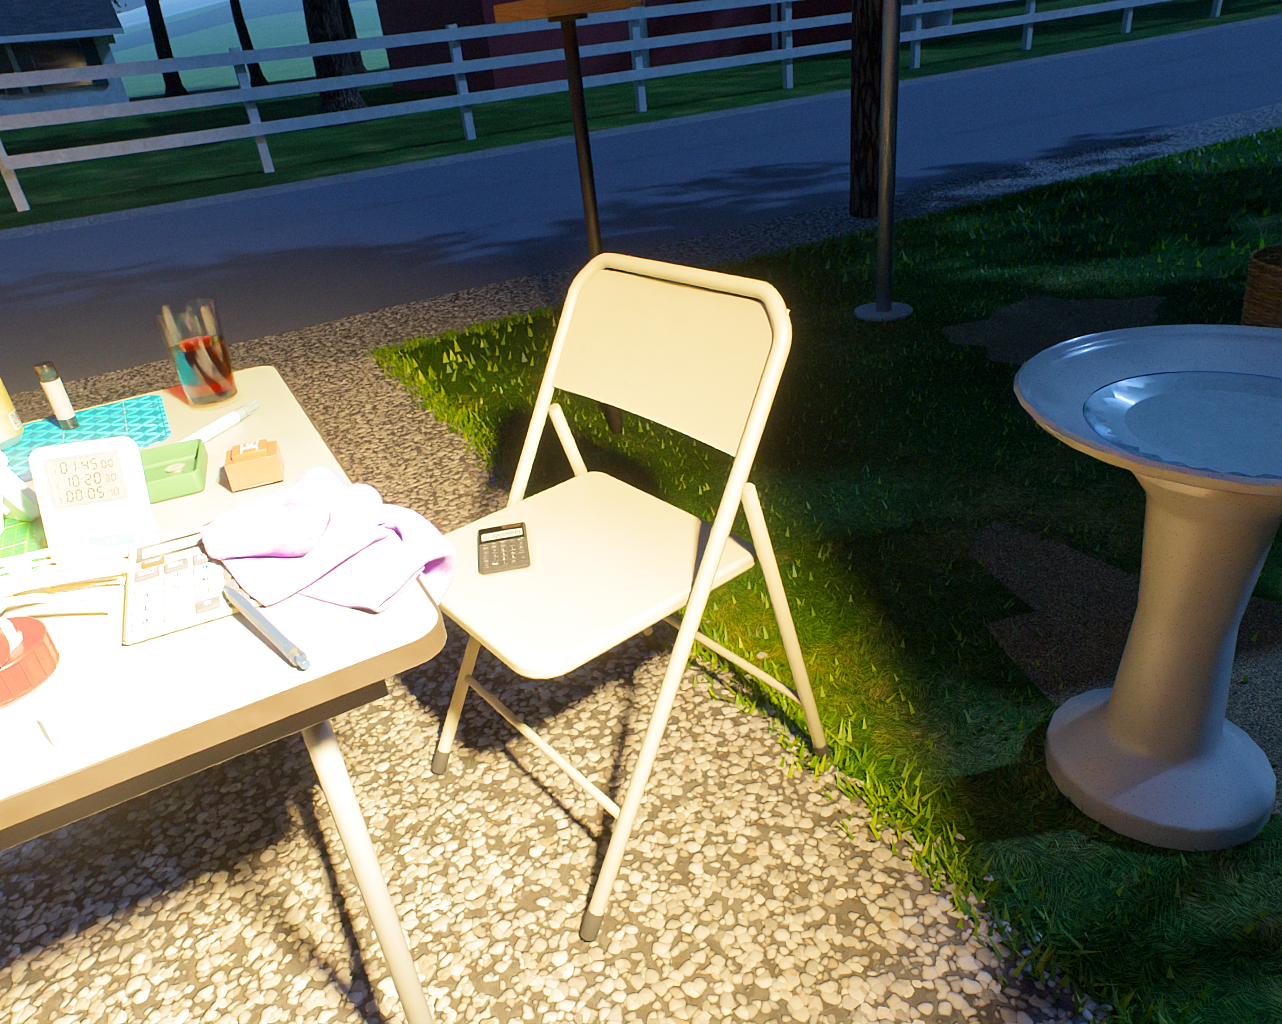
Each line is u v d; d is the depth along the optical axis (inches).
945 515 83.04
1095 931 45.96
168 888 54.20
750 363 44.46
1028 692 61.58
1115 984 42.34
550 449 104.70
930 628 68.74
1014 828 51.91
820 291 149.82
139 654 26.83
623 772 58.81
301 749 63.81
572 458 58.84
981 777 55.45
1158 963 44.25
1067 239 161.86
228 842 56.89
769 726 61.20
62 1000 48.48
